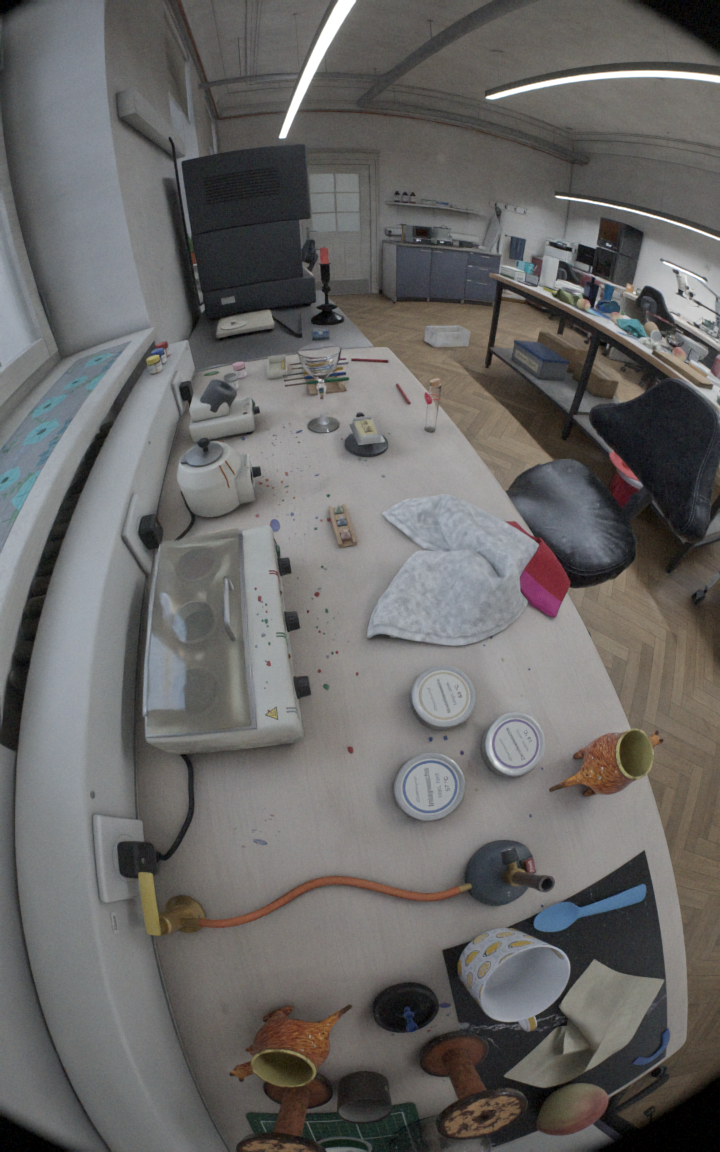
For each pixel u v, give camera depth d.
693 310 2.337
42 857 0.191
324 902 0.261
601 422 0.920
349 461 0.649
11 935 0.129
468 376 2.674
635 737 0.266
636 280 2.978
